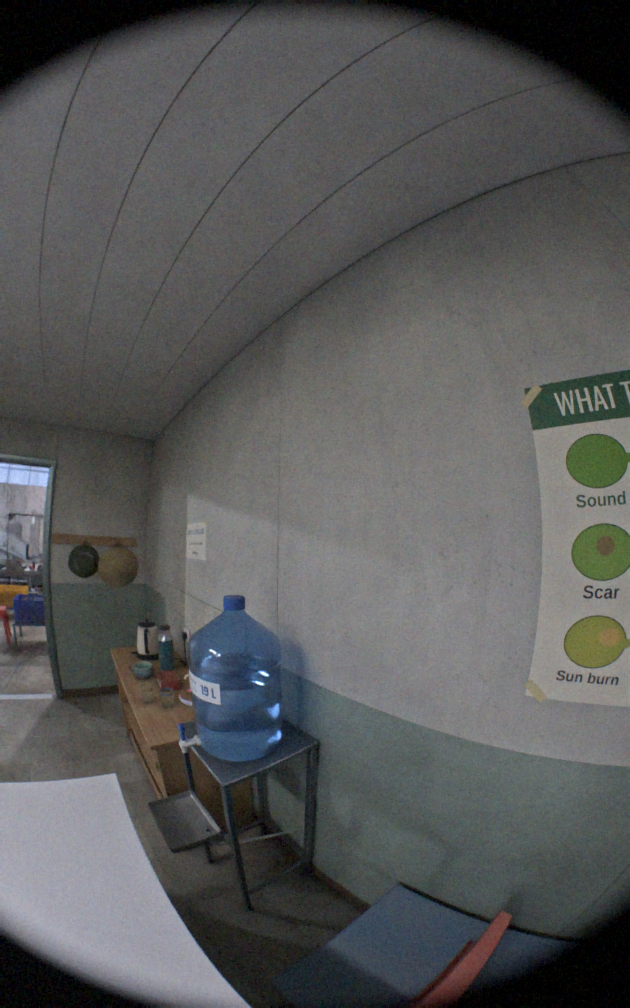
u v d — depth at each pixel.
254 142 0.341
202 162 0.382
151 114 0.203
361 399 0.739
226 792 0.512
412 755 0.516
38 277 0.602
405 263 0.625
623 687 0.238
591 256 0.259
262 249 0.724
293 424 0.951
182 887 0.487
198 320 1.070
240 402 1.258
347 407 0.775
